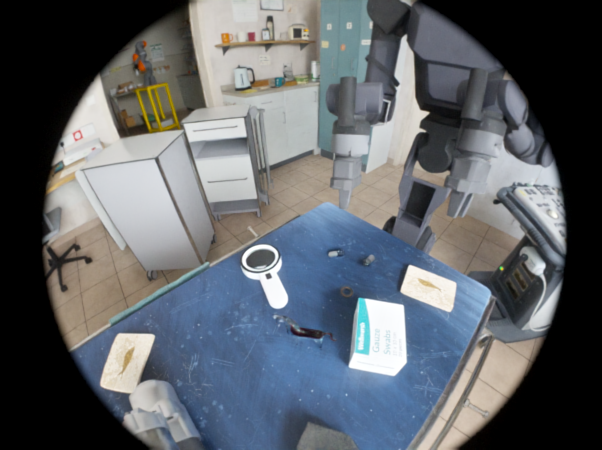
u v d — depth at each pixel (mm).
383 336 402
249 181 1799
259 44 2301
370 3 509
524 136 425
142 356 433
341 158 522
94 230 1991
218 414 369
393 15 497
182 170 1288
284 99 2365
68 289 1457
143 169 1028
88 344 449
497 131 372
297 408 379
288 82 2337
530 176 1509
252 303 544
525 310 984
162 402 292
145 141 1178
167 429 248
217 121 1475
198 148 1712
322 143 2950
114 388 376
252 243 773
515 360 1049
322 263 636
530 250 957
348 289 562
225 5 1843
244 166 1712
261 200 2104
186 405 377
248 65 2341
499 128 370
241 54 2236
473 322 486
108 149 1137
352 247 682
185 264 1482
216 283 591
